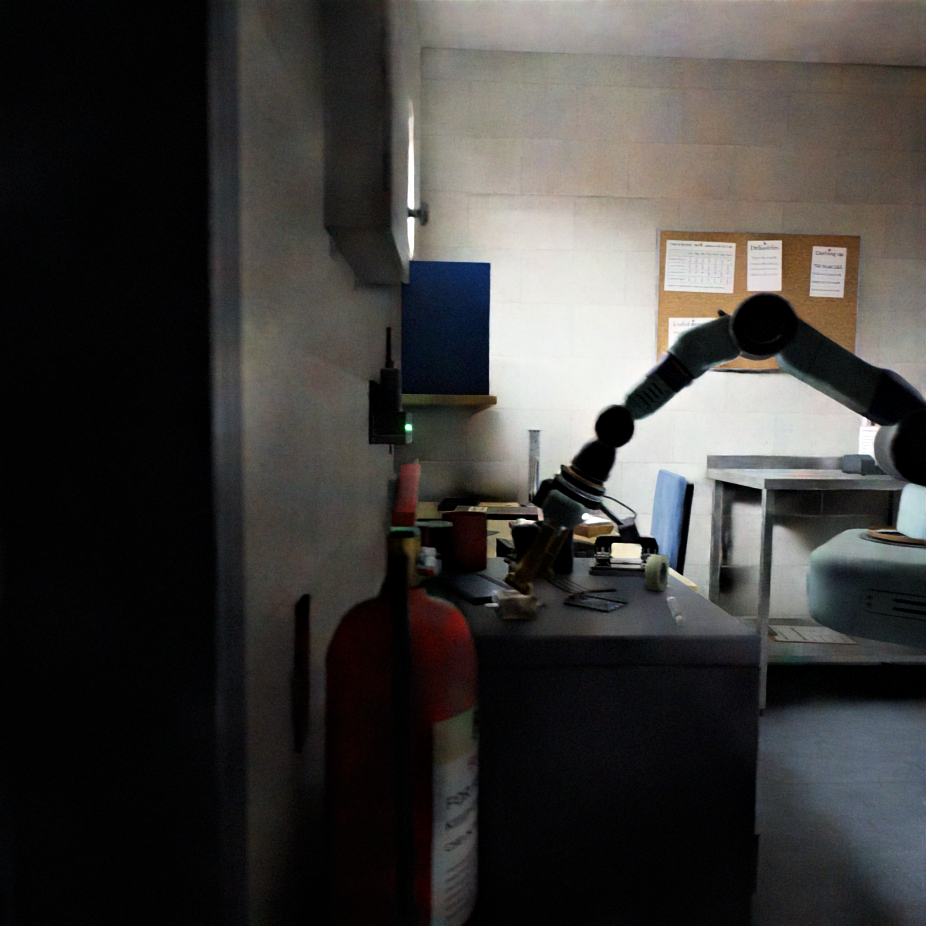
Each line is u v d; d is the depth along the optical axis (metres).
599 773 0.844
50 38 0.375
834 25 2.612
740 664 0.843
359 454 1.051
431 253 2.859
